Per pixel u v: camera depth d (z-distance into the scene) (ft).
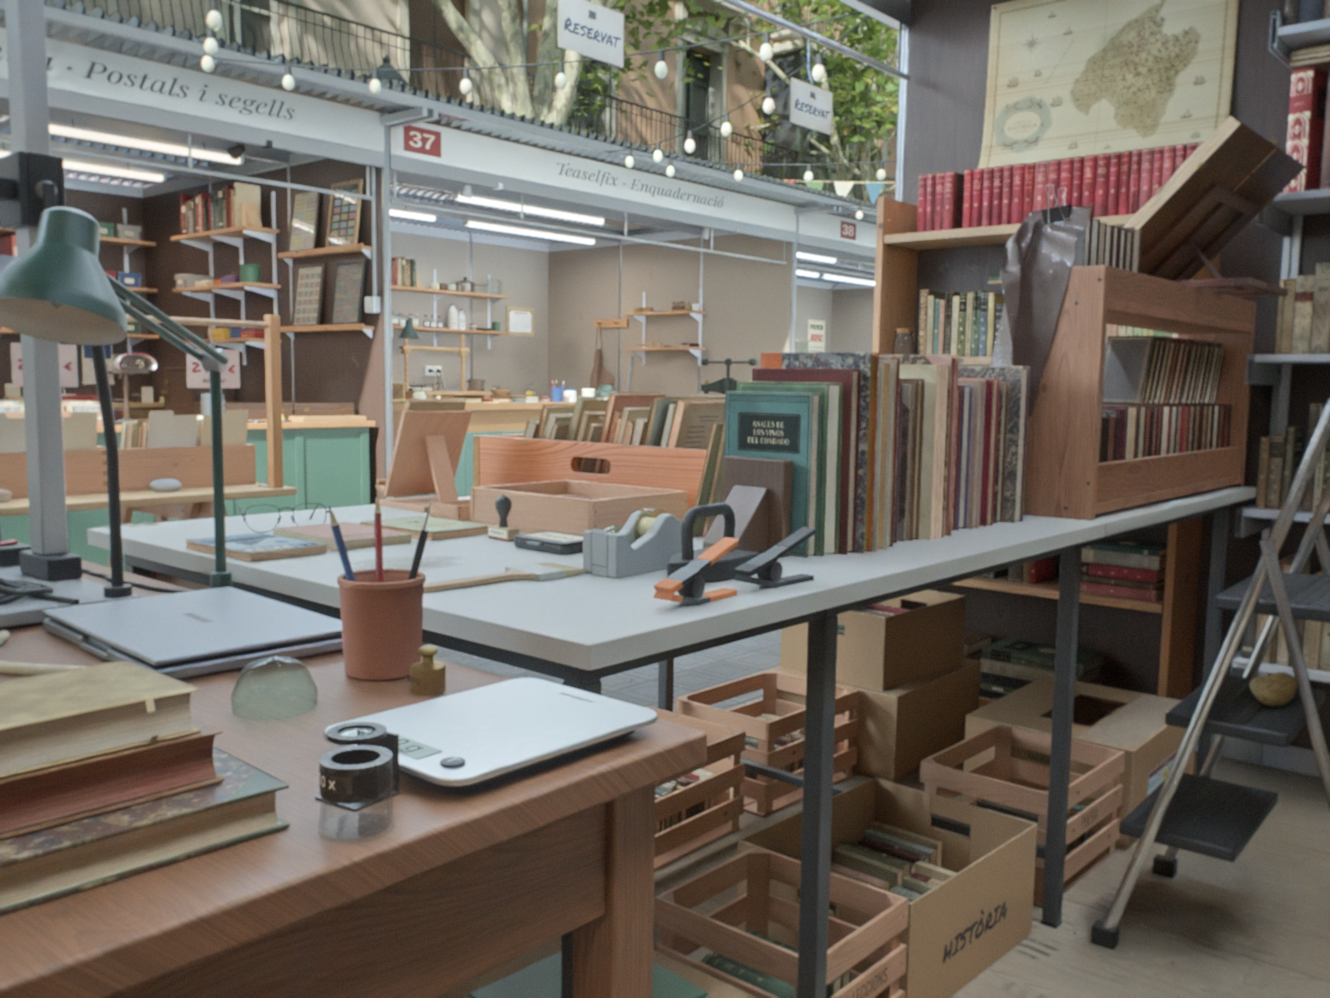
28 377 4.728
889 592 5.169
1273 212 9.308
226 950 2.007
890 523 5.619
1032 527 6.511
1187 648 10.464
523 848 2.723
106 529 5.848
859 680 9.891
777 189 27.545
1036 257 7.061
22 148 4.593
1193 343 8.773
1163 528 10.749
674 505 6.104
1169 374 8.411
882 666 9.718
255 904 2.041
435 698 3.307
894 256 11.836
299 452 20.018
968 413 6.321
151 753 2.232
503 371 35.819
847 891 6.018
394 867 2.272
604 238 34.161
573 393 25.433
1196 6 10.211
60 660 3.680
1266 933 7.121
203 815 2.220
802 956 4.970
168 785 2.260
